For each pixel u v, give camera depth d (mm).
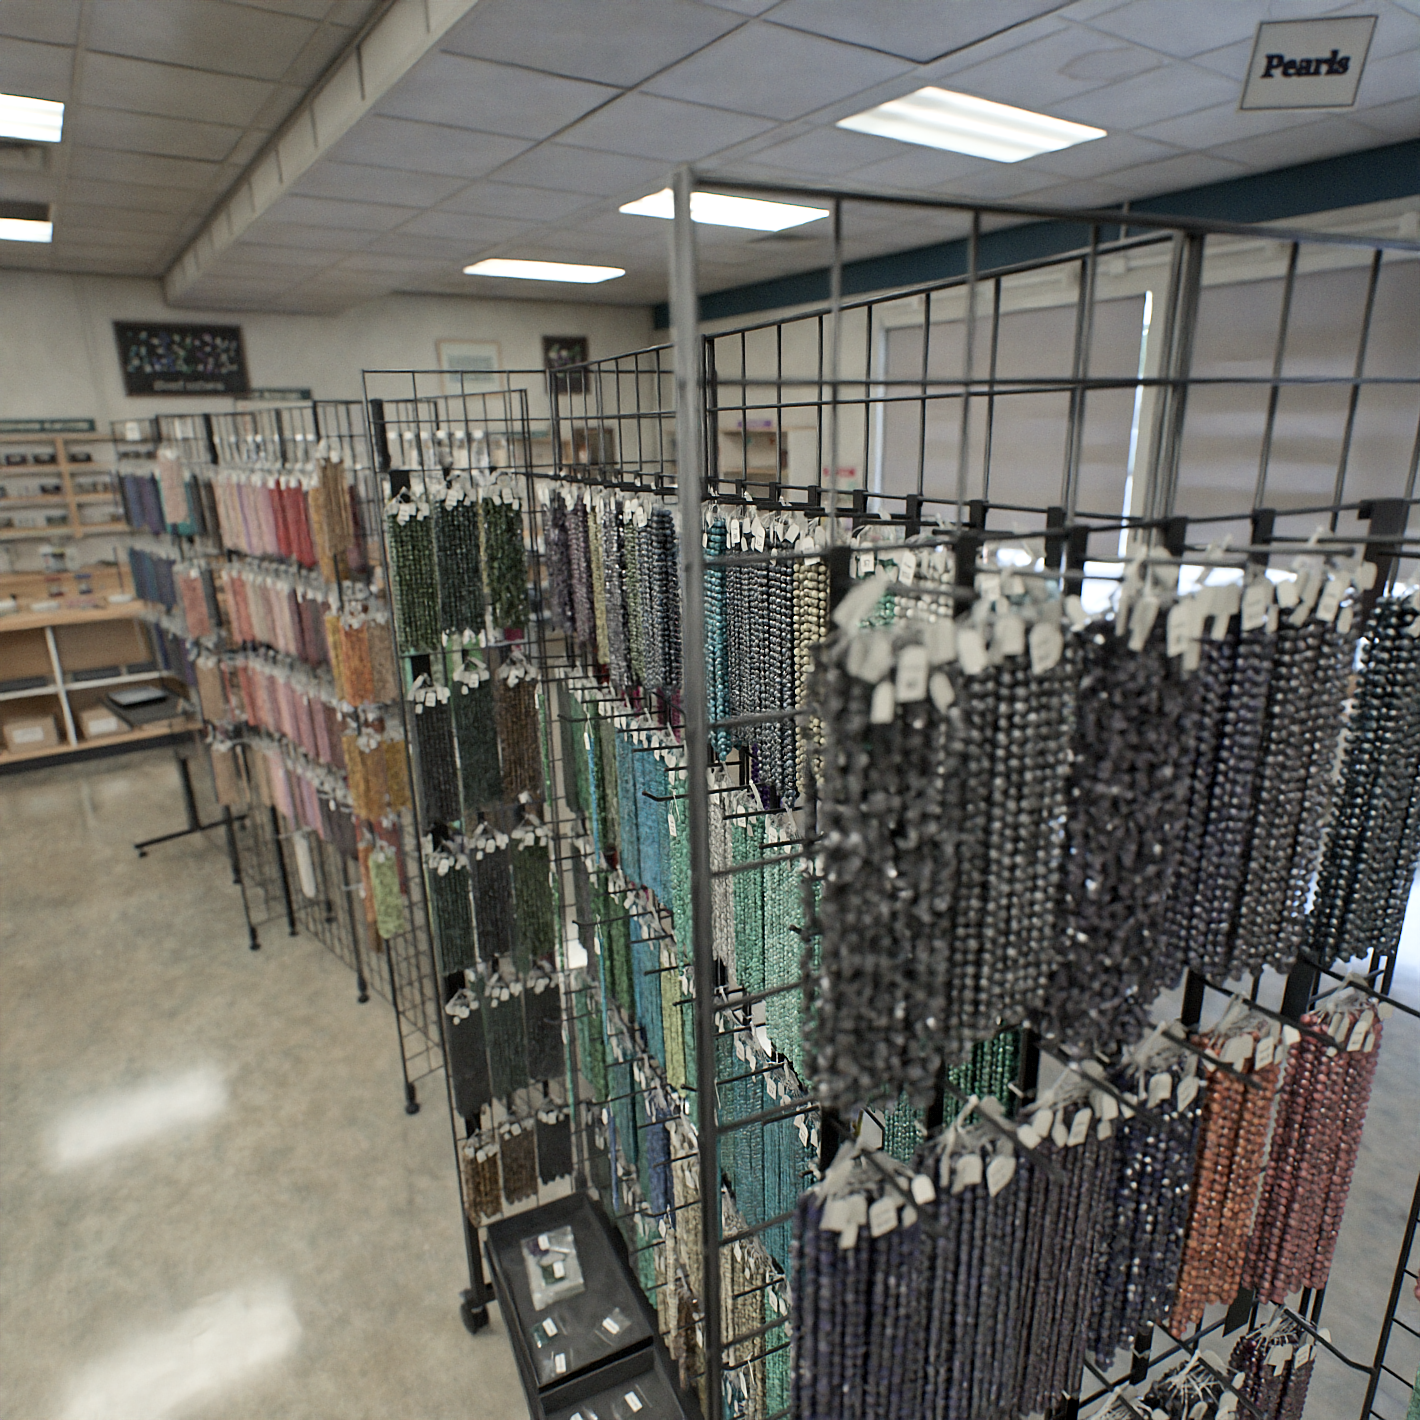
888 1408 557
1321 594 535
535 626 1907
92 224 5437
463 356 8674
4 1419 1840
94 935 3632
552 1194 2351
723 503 831
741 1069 1125
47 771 5452
